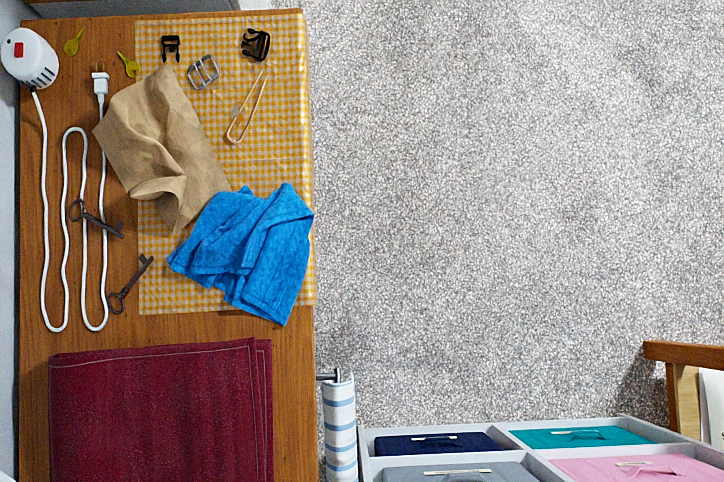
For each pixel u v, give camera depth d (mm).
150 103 1237
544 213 2025
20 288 1214
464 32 2072
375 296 2007
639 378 1985
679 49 2065
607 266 2012
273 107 1238
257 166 1229
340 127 2049
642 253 2014
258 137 1233
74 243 1220
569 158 2038
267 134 1234
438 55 2066
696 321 1998
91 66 1246
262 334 1205
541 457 1475
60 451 1139
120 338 1205
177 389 1171
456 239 2020
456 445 1701
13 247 1230
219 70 1238
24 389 1199
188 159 1222
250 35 1249
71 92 1242
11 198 1229
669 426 1973
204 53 1247
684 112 2049
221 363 1172
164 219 1201
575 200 2028
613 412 1977
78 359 1131
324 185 2034
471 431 1906
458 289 2007
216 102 1239
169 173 1202
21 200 1226
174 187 1148
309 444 1189
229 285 1199
